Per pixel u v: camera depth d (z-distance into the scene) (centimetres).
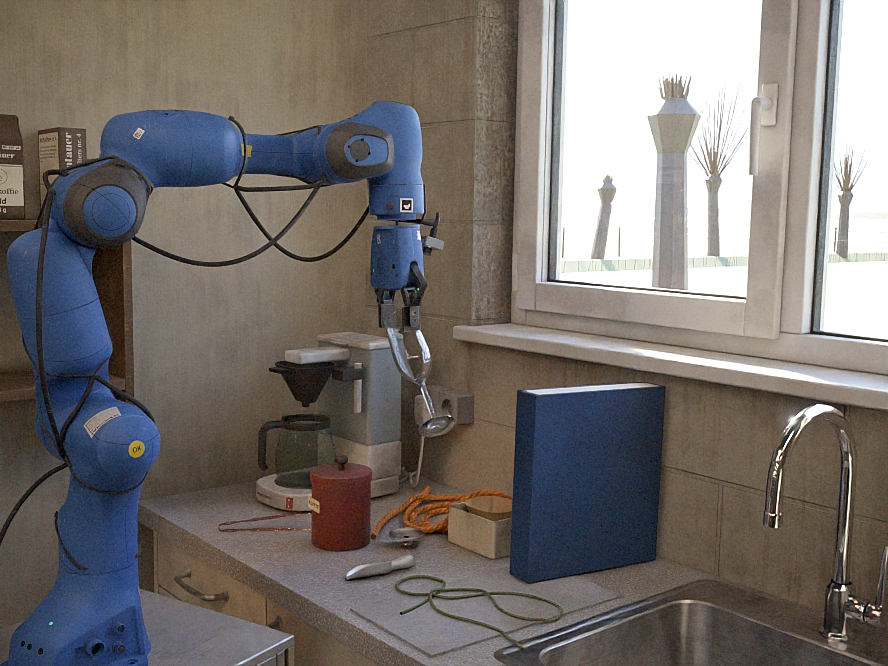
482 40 217.8
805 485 163.7
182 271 222.9
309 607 164.0
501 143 224.3
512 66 224.0
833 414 143.6
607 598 165.6
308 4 235.7
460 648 146.6
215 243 227.1
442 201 229.1
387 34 240.7
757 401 169.6
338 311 249.8
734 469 173.9
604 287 209.1
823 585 162.4
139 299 217.3
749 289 180.2
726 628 162.3
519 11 222.8
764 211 176.9
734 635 161.2
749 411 170.9
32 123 199.8
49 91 201.2
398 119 160.9
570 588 169.7
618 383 183.1
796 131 173.6
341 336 225.9
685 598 166.6
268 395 239.8
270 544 190.5
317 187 159.0
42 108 200.7
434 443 236.9
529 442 169.2
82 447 140.0
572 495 173.6
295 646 176.2
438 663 141.7
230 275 230.3
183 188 221.0
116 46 208.6
